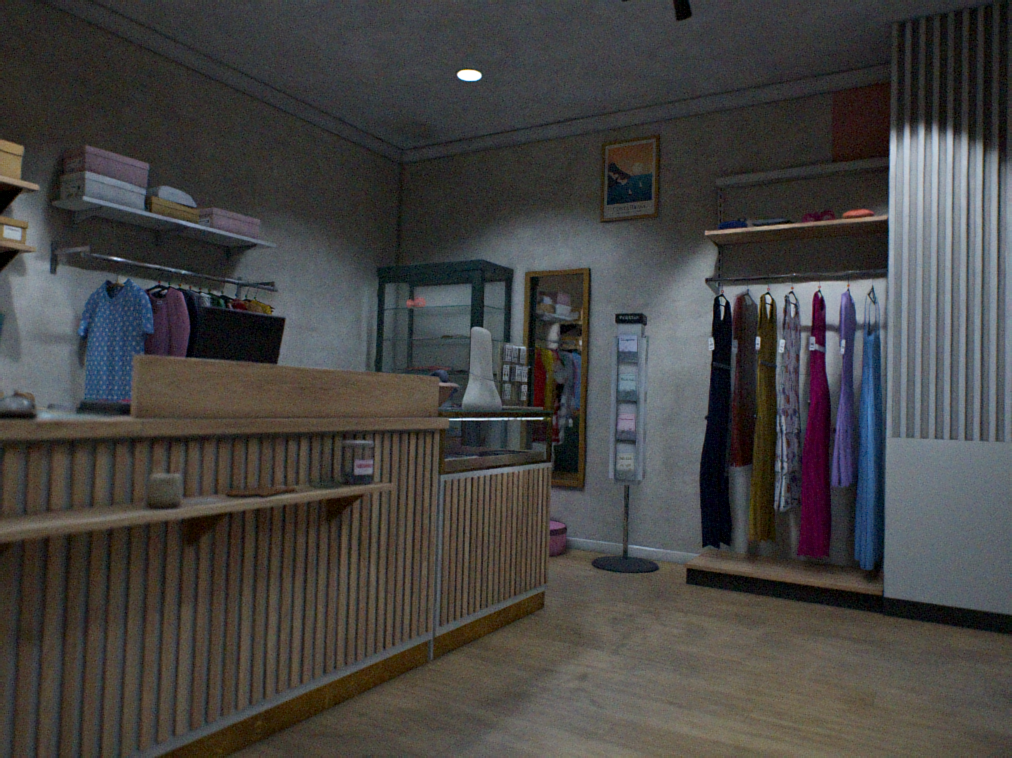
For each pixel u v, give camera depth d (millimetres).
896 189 3870
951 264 3659
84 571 1716
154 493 1724
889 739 2314
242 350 2391
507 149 5617
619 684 2699
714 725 2376
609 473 4682
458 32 4076
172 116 4338
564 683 2692
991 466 3538
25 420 1573
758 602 3902
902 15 3761
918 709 2555
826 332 4429
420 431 2791
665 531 4878
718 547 4271
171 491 1735
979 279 3597
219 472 2014
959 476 3601
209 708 1994
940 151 3732
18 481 1593
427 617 2824
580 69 4482
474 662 2879
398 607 2670
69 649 1676
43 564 1638
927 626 3558
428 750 2147
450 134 5650
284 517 2217
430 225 5948
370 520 2549
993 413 3545
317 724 2295
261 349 2454
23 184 3391
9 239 3367
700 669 2879
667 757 2150
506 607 3365
